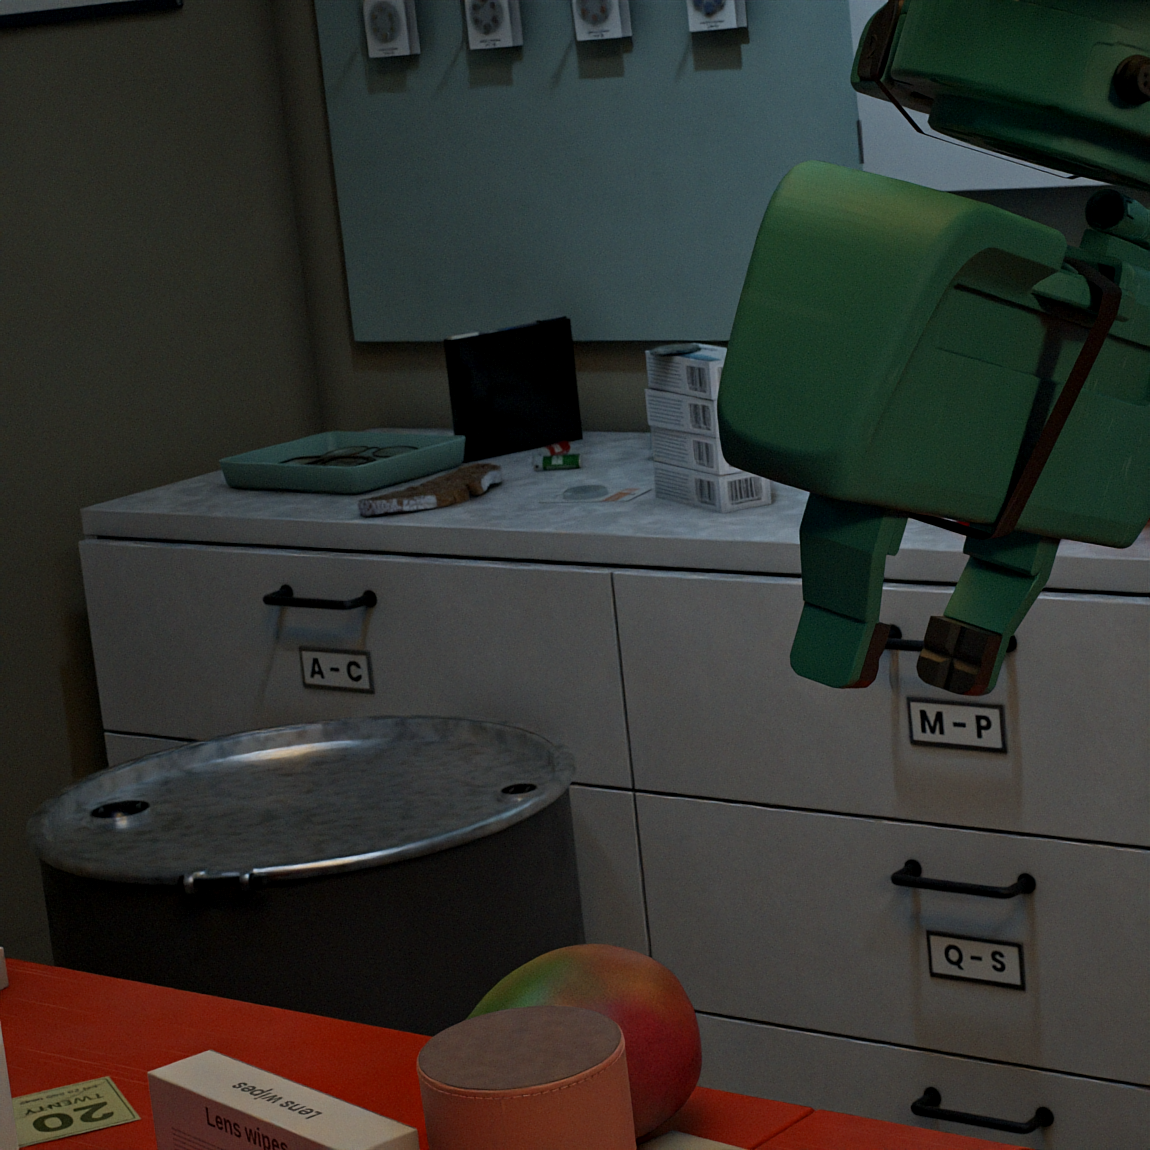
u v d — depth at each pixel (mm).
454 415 3225
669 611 2719
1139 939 2486
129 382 3376
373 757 2818
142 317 3387
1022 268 735
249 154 3503
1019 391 771
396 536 2932
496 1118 1169
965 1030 2615
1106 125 747
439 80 3355
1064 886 2520
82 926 2541
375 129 3428
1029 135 757
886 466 720
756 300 717
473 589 2860
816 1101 2734
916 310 701
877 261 705
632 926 2826
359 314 3504
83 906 2533
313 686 3018
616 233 3247
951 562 2543
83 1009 1627
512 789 2634
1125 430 835
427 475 3180
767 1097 2769
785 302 713
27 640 3279
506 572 2830
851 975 2679
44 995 1656
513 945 2541
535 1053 1195
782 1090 2756
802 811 2676
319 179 3528
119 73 3346
